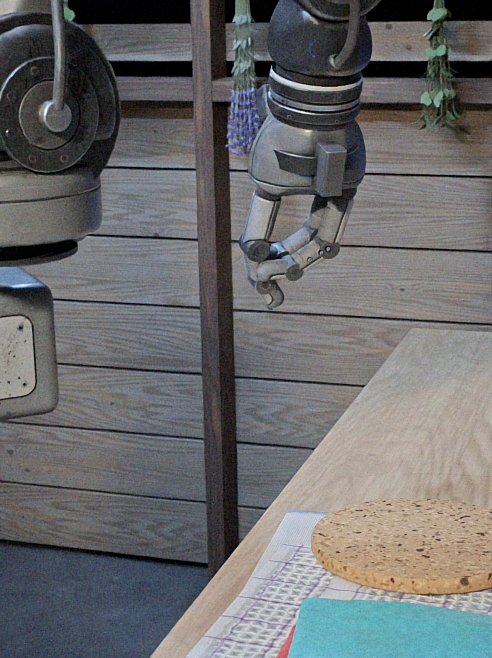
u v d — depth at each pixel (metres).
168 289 2.793
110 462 2.937
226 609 0.857
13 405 0.805
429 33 2.356
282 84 0.867
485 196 2.545
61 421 2.949
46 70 0.690
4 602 2.814
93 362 2.888
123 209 2.779
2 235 0.704
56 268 2.860
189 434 2.861
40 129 0.694
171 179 2.730
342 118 0.874
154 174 2.739
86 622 2.720
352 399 2.728
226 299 2.717
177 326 2.807
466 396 1.269
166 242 2.768
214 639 0.819
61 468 2.978
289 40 0.848
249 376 2.785
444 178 2.561
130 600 2.810
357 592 0.875
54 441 2.967
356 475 1.082
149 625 2.702
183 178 2.722
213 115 2.581
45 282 2.876
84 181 0.724
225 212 2.680
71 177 0.716
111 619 2.730
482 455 1.119
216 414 2.730
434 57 2.344
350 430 1.185
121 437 2.913
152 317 2.820
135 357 2.855
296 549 0.941
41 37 0.691
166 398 2.856
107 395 2.898
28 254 0.758
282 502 1.031
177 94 2.590
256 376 2.780
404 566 0.883
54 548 3.069
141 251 2.790
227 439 2.775
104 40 2.701
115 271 2.819
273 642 0.814
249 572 0.914
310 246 0.936
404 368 1.360
